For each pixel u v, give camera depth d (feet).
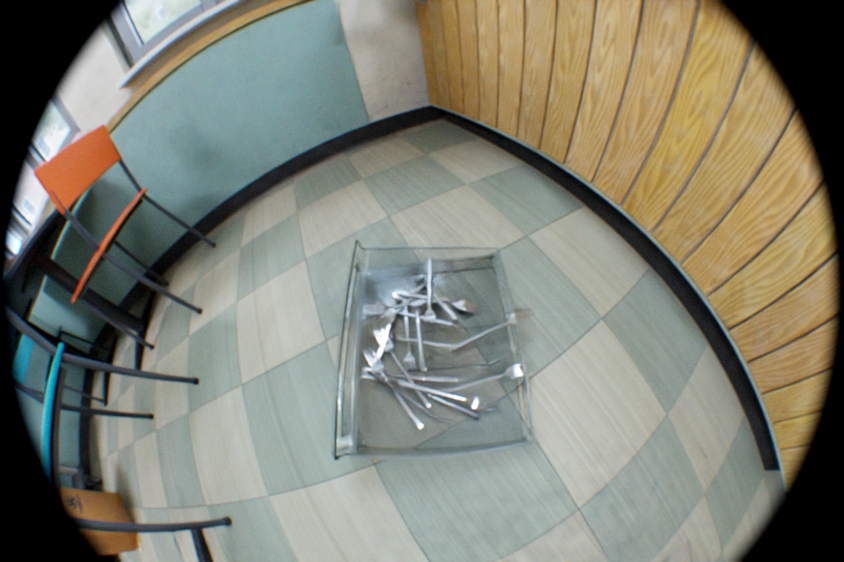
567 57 1.034
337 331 1.742
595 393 1.220
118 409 1.453
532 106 1.705
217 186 2.641
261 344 1.769
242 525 0.918
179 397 1.550
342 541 0.921
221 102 1.776
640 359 1.242
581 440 1.088
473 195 2.339
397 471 1.181
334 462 1.235
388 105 3.144
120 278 2.161
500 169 2.558
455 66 2.164
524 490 1.004
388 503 1.070
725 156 0.454
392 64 2.562
